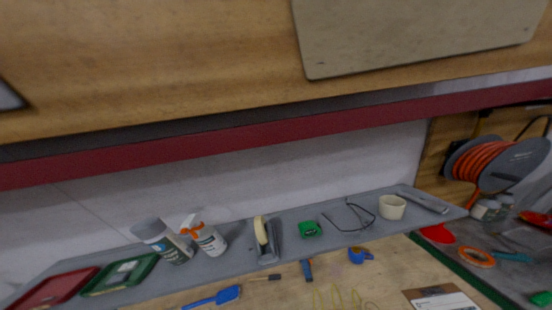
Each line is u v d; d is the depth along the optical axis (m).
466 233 0.807
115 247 0.615
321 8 0.214
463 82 0.550
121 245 0.616
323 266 0.750
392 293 0.605
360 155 0.624
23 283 0.615
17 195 0.450
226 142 0.303
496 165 0.518
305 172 0.613
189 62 0.222
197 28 0.206
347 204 0.634
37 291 0.457
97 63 0.204
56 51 0.192
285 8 0.213
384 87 0.296
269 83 0.255
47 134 0.232
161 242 0.416
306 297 0.635
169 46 0.210
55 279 0.491
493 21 0.267
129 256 0.544
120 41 0.198
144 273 0.453
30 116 0.218
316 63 0.246
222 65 0.231
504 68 0.327
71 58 0.198
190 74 0.229
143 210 0.556
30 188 0.448
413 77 0.298
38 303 0.421
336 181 0.670
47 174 0.270
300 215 0.622
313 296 0.633
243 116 0.463
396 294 0.600
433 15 0.244
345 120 0.329
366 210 0.545
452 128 0.613
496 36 0.281
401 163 0.692
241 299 0.664
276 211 0.690
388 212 0.511
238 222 0.638
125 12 0.187
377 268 0.704
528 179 0.988
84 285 0.457
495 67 0.321
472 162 0.567
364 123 0.342
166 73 0.223
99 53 0.200
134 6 0.186
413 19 0.242
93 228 0.553
